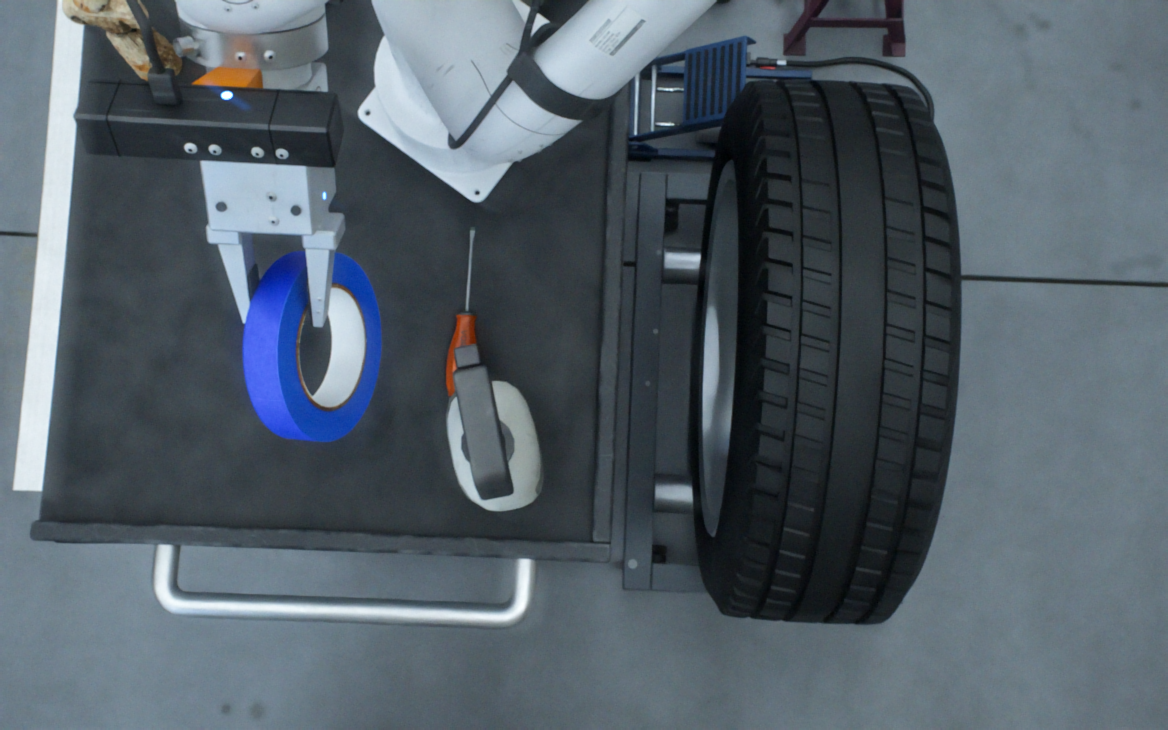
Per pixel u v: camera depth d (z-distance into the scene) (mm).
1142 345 2090
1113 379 2083
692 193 2015
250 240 828
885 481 1374
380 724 2017
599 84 820
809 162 1413
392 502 1096
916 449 1362
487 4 860
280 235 1125
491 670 2027
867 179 1397
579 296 1118
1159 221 2115
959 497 2060
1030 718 2018
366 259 1122
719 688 2023
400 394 1107
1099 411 2077
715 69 1979
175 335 1114
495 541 1080
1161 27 2155
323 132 665
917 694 2022
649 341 1986
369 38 1147
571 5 1151
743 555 1451
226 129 667
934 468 1370
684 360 2088
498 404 932
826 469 1378
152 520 1094
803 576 1470
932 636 2033
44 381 1150
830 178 1407
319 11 740
